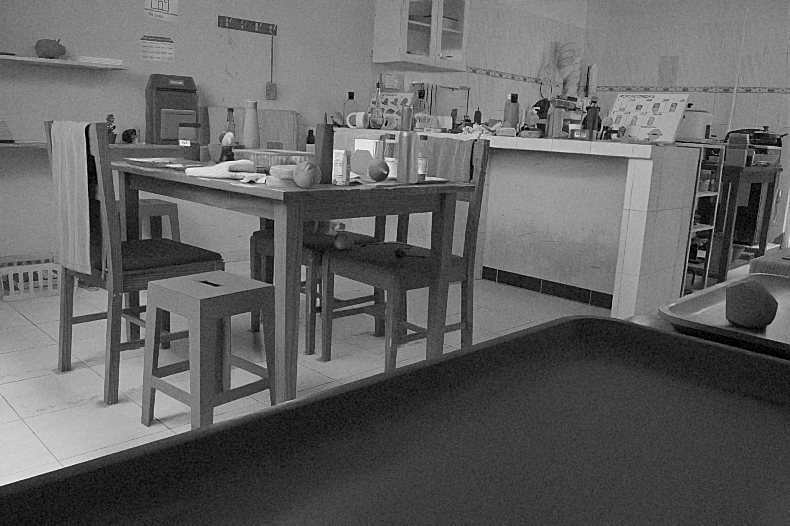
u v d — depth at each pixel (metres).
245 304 1.880
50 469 1.701
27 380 2.269
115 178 3.776
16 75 3.306
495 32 5.962
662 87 6.546
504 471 0.224
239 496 0.200
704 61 6.224
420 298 3.704
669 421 0.270
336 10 4.668
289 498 0.201
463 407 0.276
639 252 3.061
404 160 2.067
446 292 2.308
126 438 1.900
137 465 0.188
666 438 0.254
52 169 2.227
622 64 6.817
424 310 3.459
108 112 3.678
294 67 4.508
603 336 0.361
